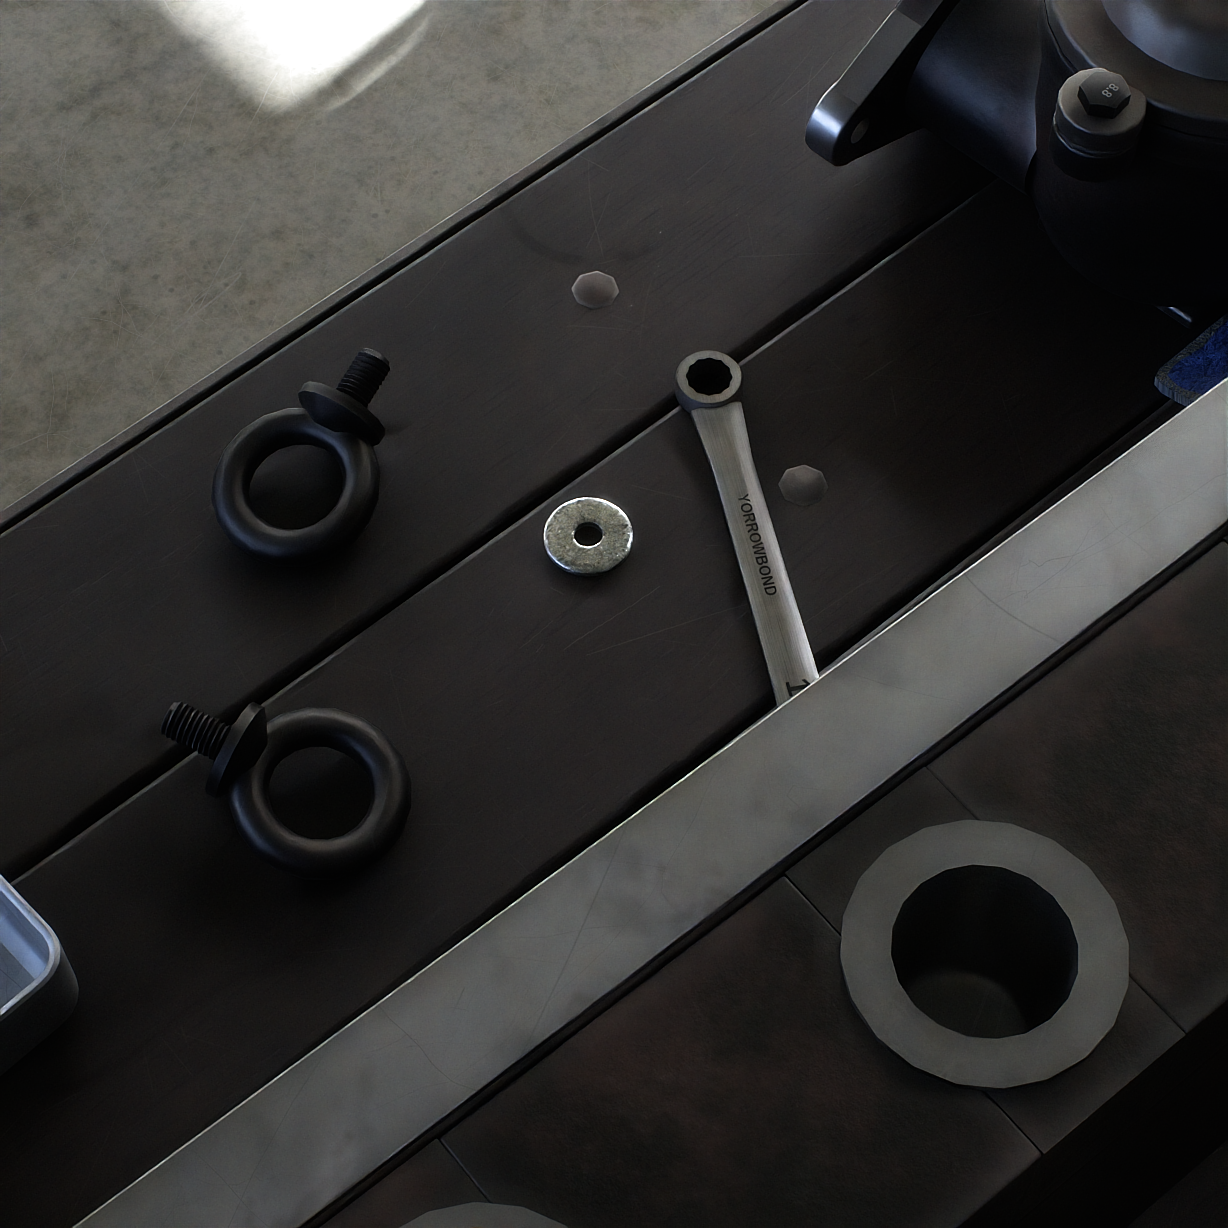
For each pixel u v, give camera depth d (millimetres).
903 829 557
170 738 785
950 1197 517
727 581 813
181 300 1215
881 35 845
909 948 578
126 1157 720
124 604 808
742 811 557
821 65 919
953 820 558
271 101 1276
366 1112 523
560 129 1267
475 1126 524
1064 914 546
